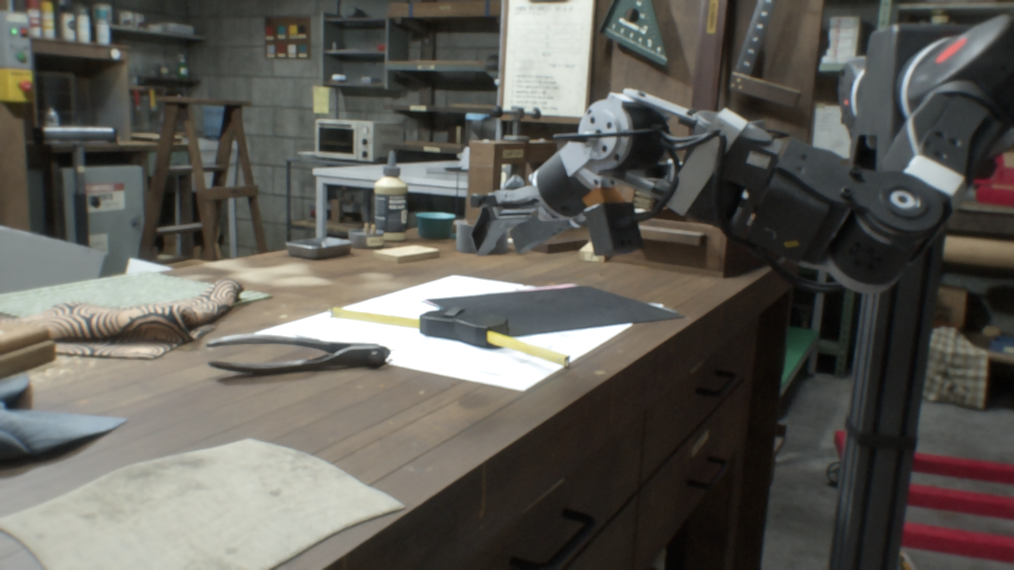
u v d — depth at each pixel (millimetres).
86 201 3487
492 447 659
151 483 568
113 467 592
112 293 1105
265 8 5856
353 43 5521
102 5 5440
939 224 666
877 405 970
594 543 1045
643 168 729
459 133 5137
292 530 513
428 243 1659
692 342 1116
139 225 5189
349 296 1162
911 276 930
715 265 1435
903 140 709
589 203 742
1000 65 720
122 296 1091
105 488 557
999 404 3701
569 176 730
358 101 5603
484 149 1724
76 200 3467
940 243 920
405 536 548
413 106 4979
